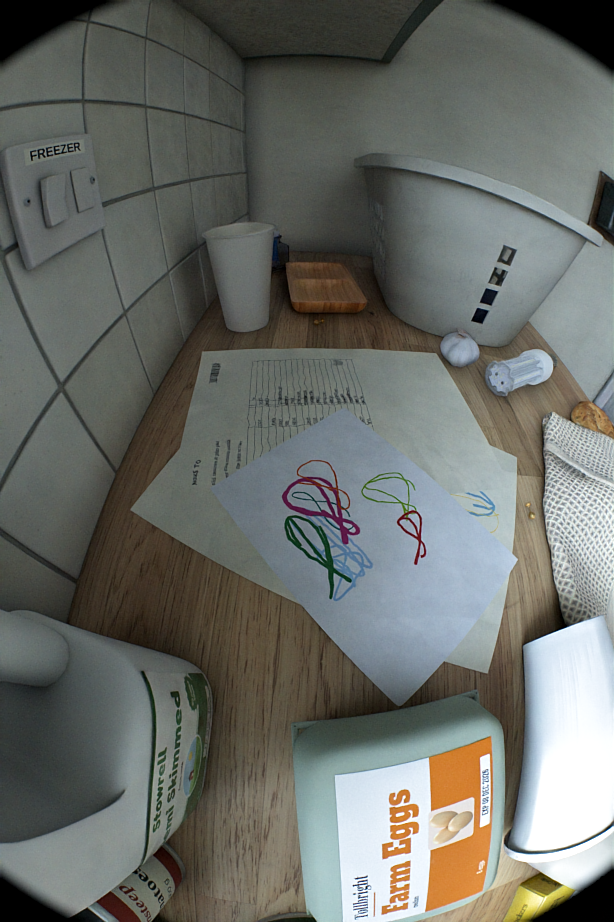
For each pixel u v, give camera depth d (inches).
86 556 8.11
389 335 15.44
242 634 7.17
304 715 5.98
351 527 8.95
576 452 9.58
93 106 2.91
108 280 7.56
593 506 7.81
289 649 6.98
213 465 10.19
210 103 8.54
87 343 7.37
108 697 2.78
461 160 15.31
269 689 6.36
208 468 10.11
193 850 3.21
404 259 12.97
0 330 4.11
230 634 7.15
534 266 10.22
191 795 3.64
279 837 3.78
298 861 3.24
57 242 4.61
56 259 5.10
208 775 4.84
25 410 5.40
